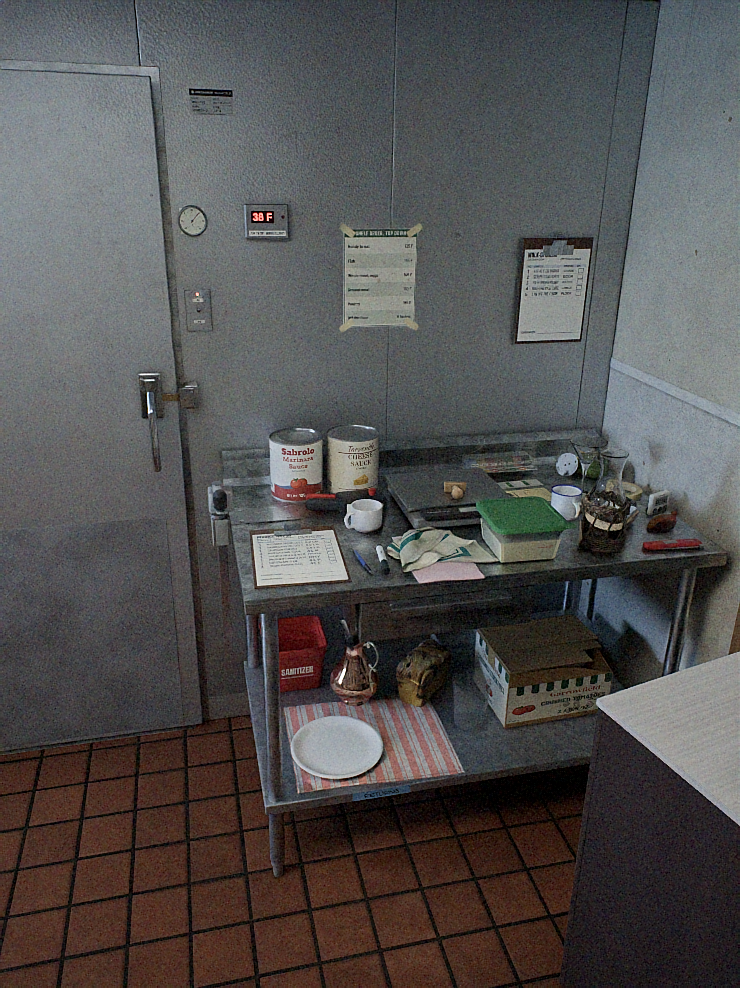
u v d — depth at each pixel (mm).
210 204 2180
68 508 2375
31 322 2161
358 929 2055
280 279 2296
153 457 2303
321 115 2161
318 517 2227
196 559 2560
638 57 2295
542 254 2425
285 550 2025
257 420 2437
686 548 2073
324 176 2220
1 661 2507
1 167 2012
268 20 2051
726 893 1320
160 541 2478
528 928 2066
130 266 2164
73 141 2026
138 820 2380
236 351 2344
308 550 2027
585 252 2455
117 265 2156
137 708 2682
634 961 1567
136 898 2132
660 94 2281
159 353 2267
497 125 2275
